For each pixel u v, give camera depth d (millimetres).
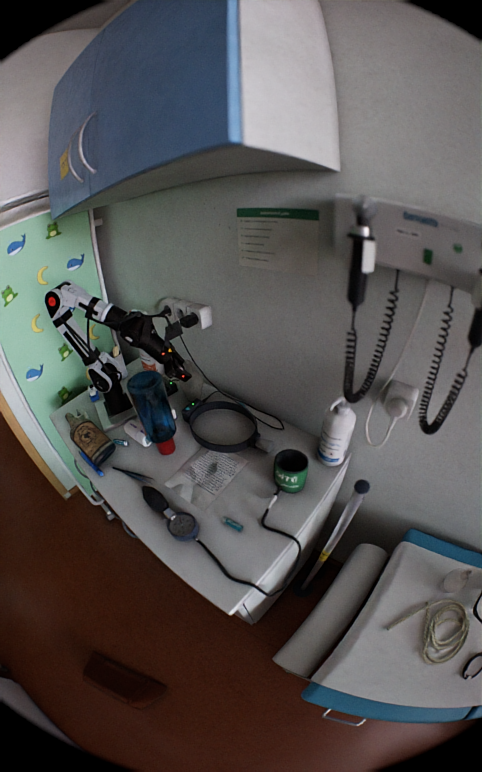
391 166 333
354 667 349
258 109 201
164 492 611
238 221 591
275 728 388
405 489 676
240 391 915
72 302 599
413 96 206
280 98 211
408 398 513
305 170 424
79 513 1366
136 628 844
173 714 430
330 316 585
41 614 728
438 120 215
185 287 827
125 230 873
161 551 486
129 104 223
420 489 641
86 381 1114
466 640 293
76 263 890
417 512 683
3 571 848
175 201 666
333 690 299
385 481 712
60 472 1367
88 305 613
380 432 648
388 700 223
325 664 389
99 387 740
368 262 350
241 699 558
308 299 597
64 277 863
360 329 555
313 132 290
